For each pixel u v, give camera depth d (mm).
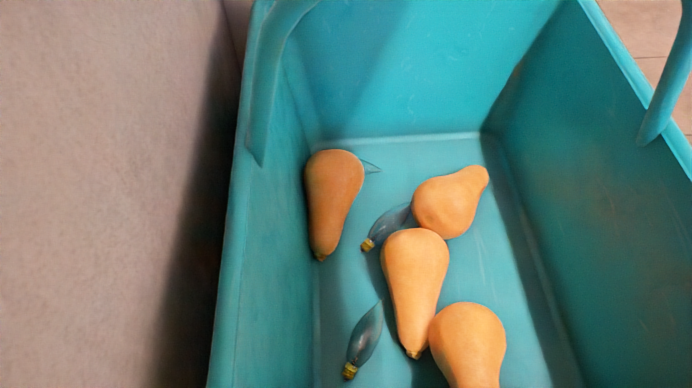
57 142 195
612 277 378
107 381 227
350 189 479
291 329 366
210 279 408
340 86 528
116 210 244
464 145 580
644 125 337
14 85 171
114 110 246
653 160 340
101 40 236
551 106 473
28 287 173
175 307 322
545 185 479
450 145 581
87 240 215
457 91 542
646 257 344
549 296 458
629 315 358
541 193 486
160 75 313
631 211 360
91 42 226
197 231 377
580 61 428
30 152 178
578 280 421
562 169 450
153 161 295
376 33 483
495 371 346
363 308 456
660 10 955
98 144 228
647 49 881
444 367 366
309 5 235
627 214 364
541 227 483
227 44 510
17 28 174
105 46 240
